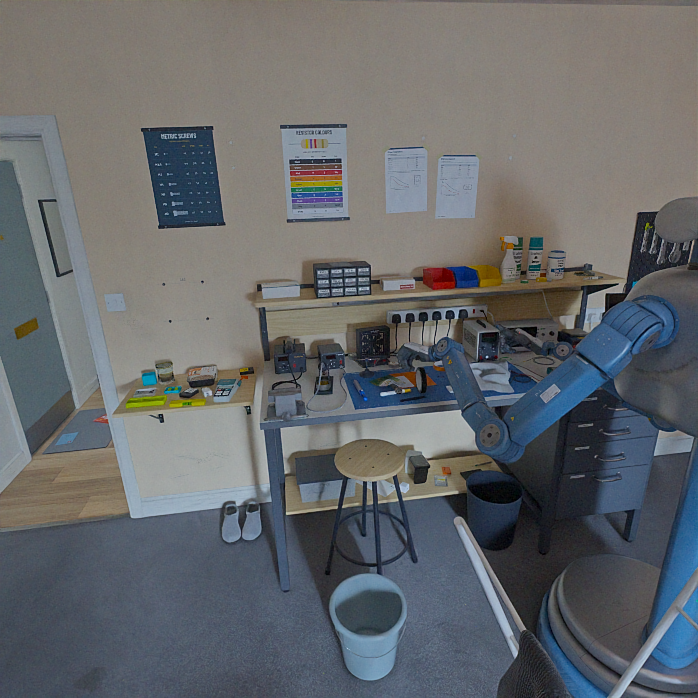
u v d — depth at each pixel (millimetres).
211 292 2245
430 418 2661
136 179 2036
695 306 1142
